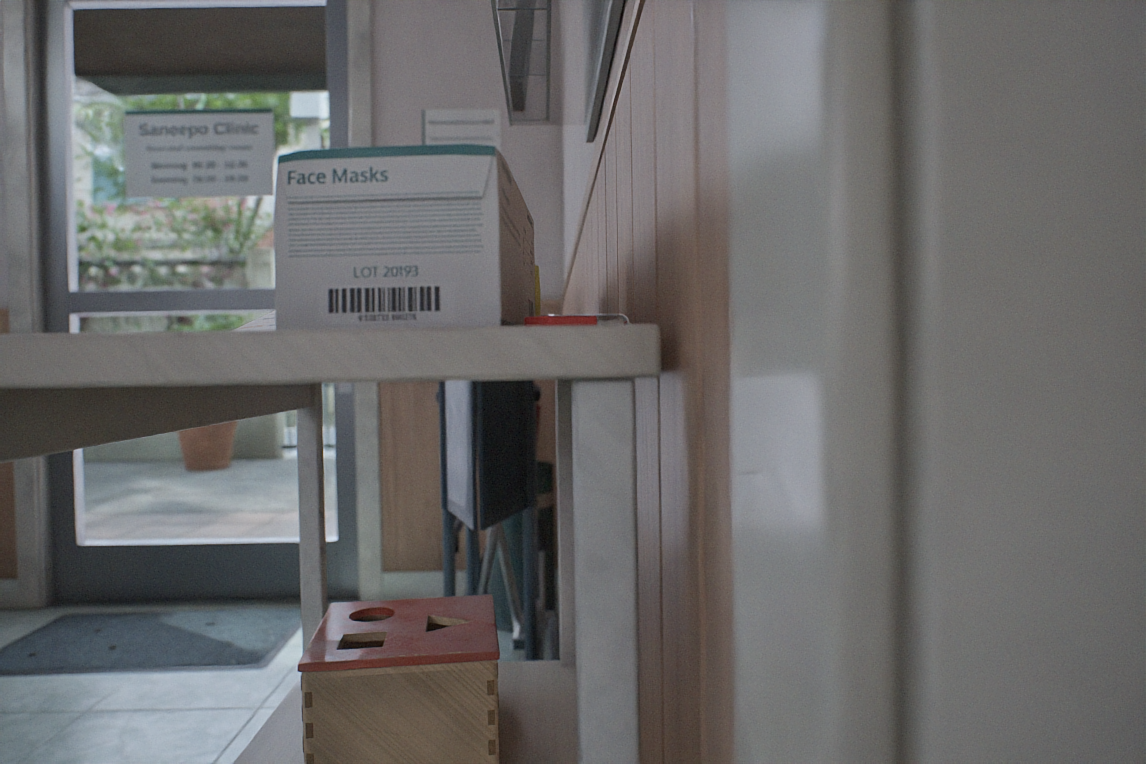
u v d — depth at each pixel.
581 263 1.130
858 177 0.132
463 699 0.678
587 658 0.323
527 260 0.494
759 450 0.176
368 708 0.667
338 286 0.353
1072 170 0.125
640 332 0.314
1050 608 0.127
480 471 1.227
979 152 0.125
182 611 2.482
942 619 0.126
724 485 0.239
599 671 0.324
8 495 2.522
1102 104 0.125
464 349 0.312
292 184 0.351
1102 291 0.126
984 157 0.125
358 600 2.593
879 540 0.134
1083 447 0.126
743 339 0.188
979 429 0.126
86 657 2.078
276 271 0.353
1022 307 0.125
